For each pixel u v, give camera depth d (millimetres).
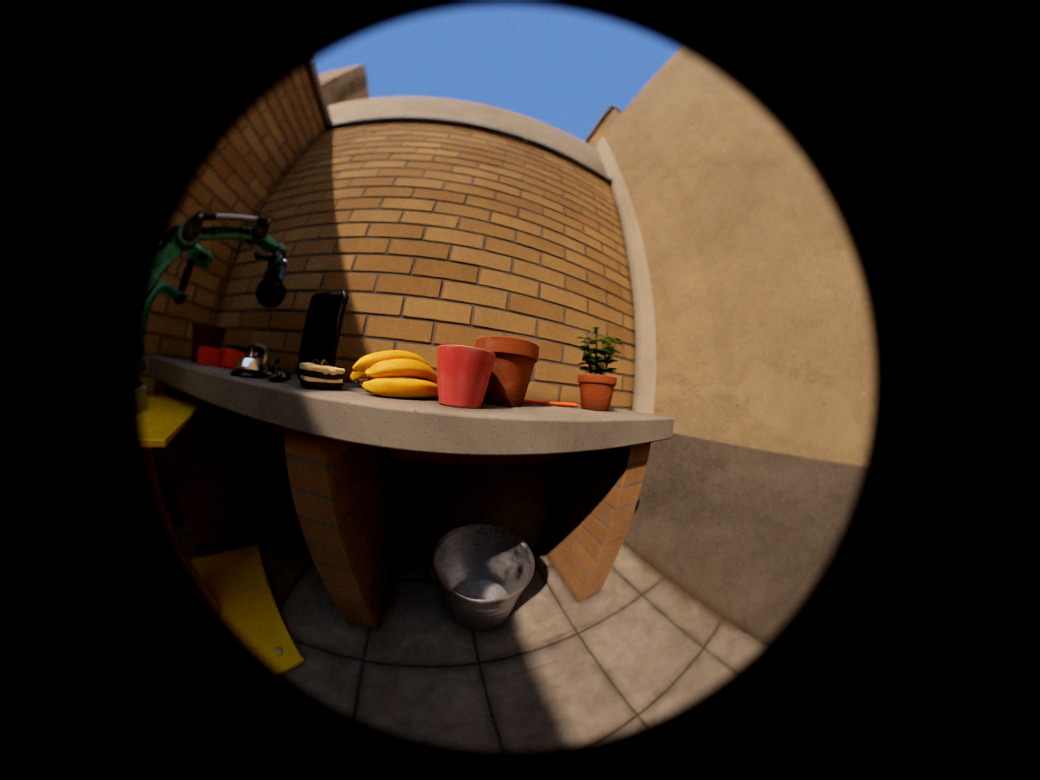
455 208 563
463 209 572
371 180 450
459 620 278
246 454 304
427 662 143
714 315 421
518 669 153
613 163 771
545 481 652
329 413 189
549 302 667
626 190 734
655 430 361
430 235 540
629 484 391
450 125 533
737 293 325
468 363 282
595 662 144
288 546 282
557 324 675
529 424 268
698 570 274
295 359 407
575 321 696
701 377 477
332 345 322
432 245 543
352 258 462
